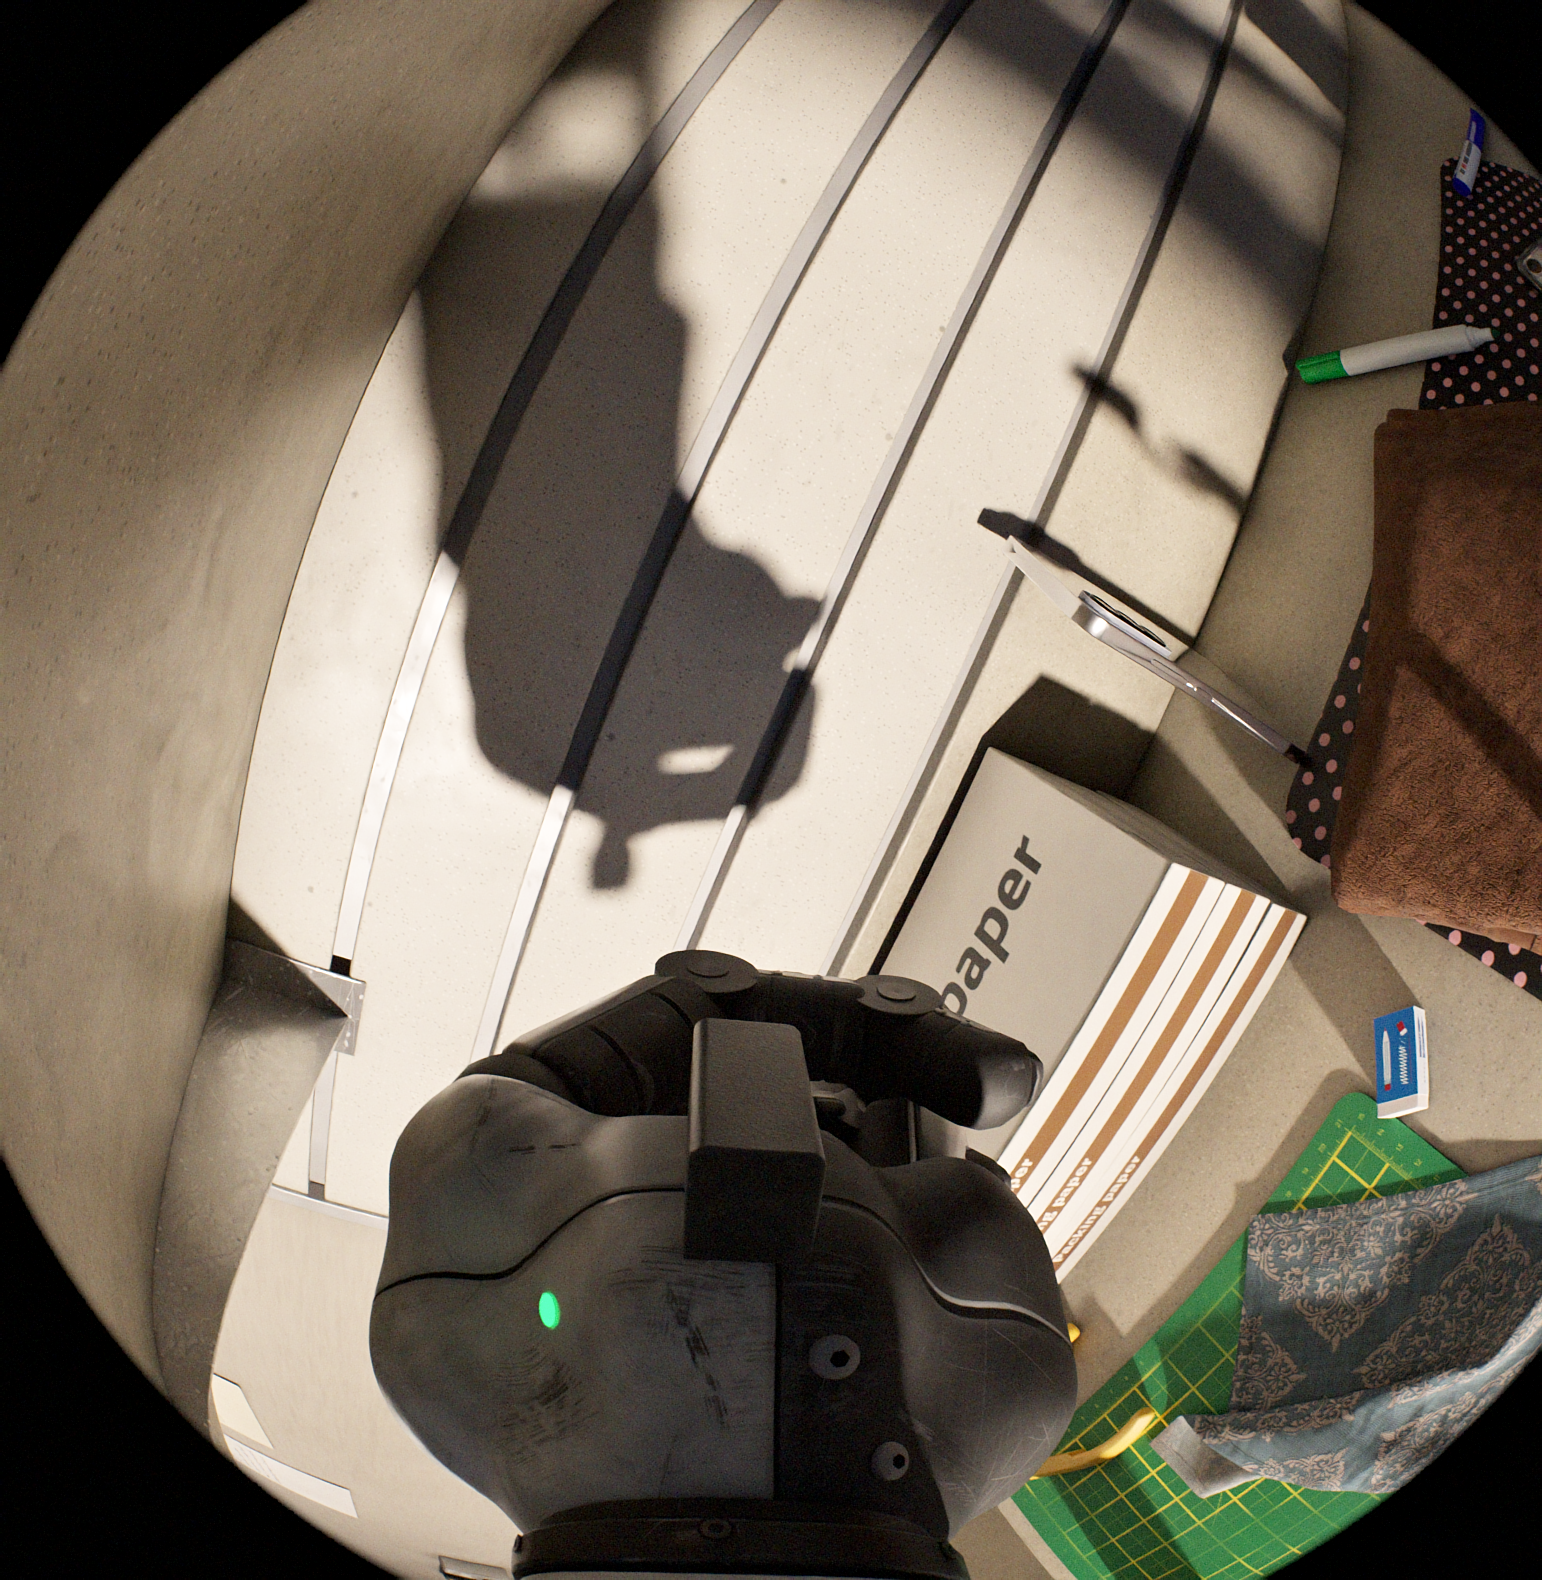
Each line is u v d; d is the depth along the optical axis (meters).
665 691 0.338
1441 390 0.306
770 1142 0.082
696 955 0.186
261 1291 0.369
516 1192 0.097
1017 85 0.293
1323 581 0.367
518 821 0.332
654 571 0.331
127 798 0.133
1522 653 0.234
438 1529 0.556
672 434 0.305
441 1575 0.668
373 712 0.295
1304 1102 0.298
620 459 0.301
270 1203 0.356
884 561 0.354
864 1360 0.078
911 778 0.408
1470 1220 0.199
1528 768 0.224
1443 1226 0.210
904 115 0.285
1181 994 0.309
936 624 0.373
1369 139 0.343
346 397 0.227
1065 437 0.378
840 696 0.368
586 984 0.367
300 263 0.122
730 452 0.315
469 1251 0.092
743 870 0.378
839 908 0.404
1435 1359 0.173
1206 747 0.411
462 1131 0.100
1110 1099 0.316
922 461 0.345
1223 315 0.375
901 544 0.355
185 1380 0.101
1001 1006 0.333
